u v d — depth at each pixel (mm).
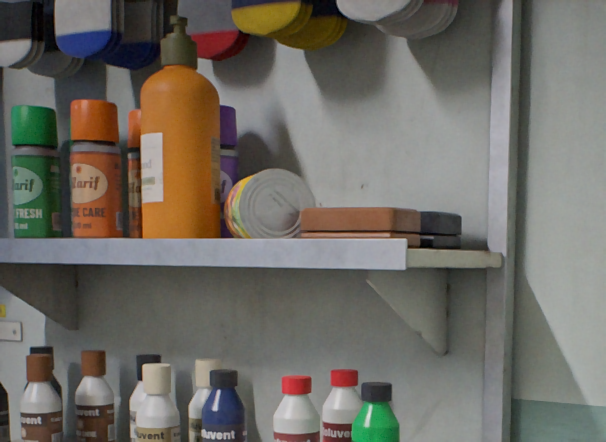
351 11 995
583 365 1061
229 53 1165
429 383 1131
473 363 1101
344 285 1172
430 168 1099
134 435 1263
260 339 1243
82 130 1133
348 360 1182
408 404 1148
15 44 1232
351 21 1126
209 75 1234
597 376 1055
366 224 960
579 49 1024
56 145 1206
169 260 1049
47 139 1192
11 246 1167
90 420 1305
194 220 1077
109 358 1376
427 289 1069
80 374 1408
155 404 1139
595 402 1060
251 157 1217
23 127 1181
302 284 1202
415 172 1108
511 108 1045
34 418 1233
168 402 1148
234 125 1168
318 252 955
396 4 969
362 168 1141
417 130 1101
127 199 1326
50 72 1295
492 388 1088
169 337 1317
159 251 1054
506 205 1055
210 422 1088
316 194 1177
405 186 1117
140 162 1205
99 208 1145
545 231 1065
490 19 1044
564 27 1029
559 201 1053
